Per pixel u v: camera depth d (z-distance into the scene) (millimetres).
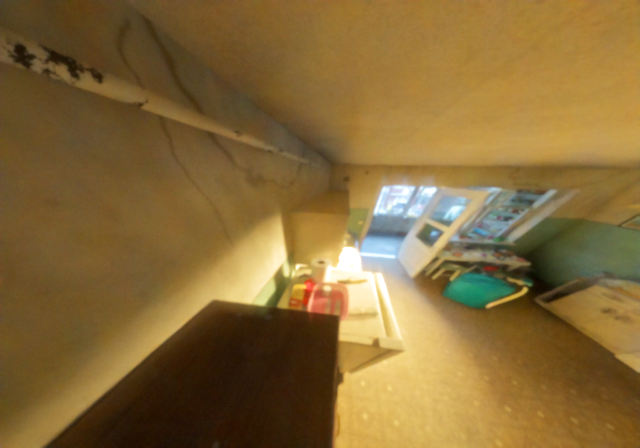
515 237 2604
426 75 277
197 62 252
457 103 374
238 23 192
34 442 167
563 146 770
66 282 167
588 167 1662
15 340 145
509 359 1430
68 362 179
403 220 4276
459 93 331
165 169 237
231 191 382
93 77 129
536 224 2366
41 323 157
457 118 463
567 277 2244
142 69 193
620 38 198
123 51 175
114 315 211
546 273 2470
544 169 1870
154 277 250
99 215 181
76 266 172
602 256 1986
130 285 222
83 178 165
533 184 1997
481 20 180
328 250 992
